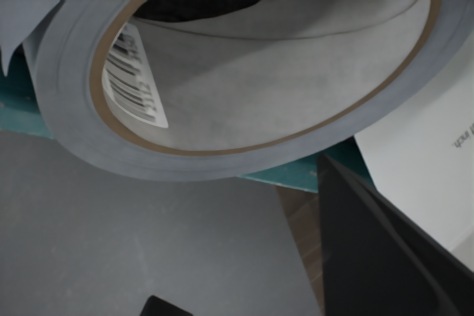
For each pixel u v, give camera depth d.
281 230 0.838
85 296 0.849
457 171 0.308
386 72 0.265
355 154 0.386
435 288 0.122
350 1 0.278
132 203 0.855
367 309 0.130
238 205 0.843
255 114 0.279
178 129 0.269
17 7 0.213
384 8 0.266
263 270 0.823
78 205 0.875
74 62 0.222
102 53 0.222
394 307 0.125
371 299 0.131
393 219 0.161
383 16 0.267
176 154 0.267
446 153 0.312
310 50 0.284
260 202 0.846
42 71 0.221
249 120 0.278
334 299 0.139
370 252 0.138
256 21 0.294
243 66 0.287
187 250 0.831
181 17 0.292
